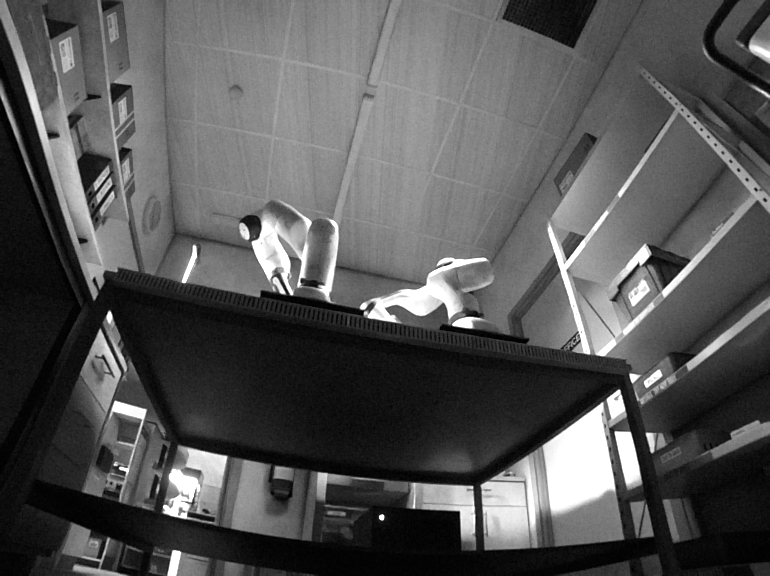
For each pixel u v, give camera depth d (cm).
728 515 119.3
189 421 177.7
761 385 120.0
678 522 137.1
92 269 228.5
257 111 291.9
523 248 339.0
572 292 193.5
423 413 156.0
